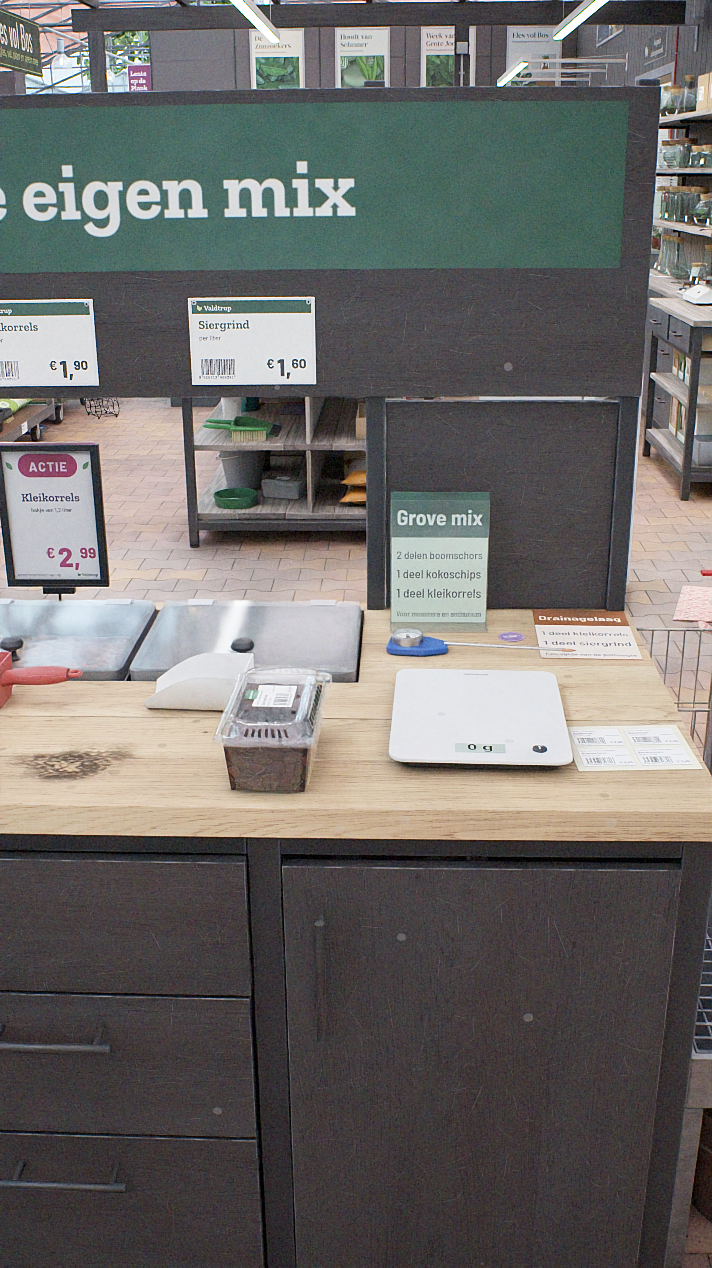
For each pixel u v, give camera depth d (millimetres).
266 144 1740
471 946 1452
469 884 1422
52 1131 1589
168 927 1459
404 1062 1517
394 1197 1598
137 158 1753
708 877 1427
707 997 1809
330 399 6364
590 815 1370
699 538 5538
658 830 1374
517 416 1885
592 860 2022
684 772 1451
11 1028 1523
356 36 14024
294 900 1439
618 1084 1518
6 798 1406
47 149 1753
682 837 1376
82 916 1459
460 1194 1592
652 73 9768
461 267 1790
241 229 1783
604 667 1761
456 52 8332
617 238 1767
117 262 1806
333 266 1797
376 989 1480
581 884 1416
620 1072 1511
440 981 1472
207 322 1830
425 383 1853
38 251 1805
